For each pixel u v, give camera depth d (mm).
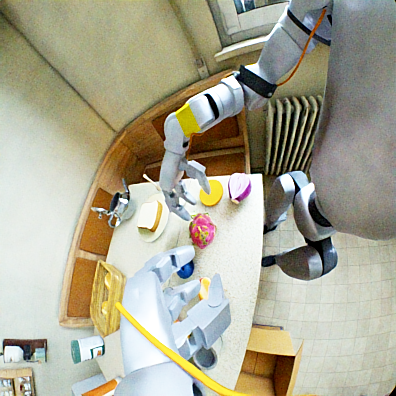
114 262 493
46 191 504
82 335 536
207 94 188
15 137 264
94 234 787
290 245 715
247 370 443
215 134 735
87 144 787
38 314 290
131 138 989
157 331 51
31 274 334
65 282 516
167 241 395
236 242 291
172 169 230
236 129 658
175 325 71
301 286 557
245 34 340
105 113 828
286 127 490
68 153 645
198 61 438
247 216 303
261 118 635
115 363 251
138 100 710
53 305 416
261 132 722
